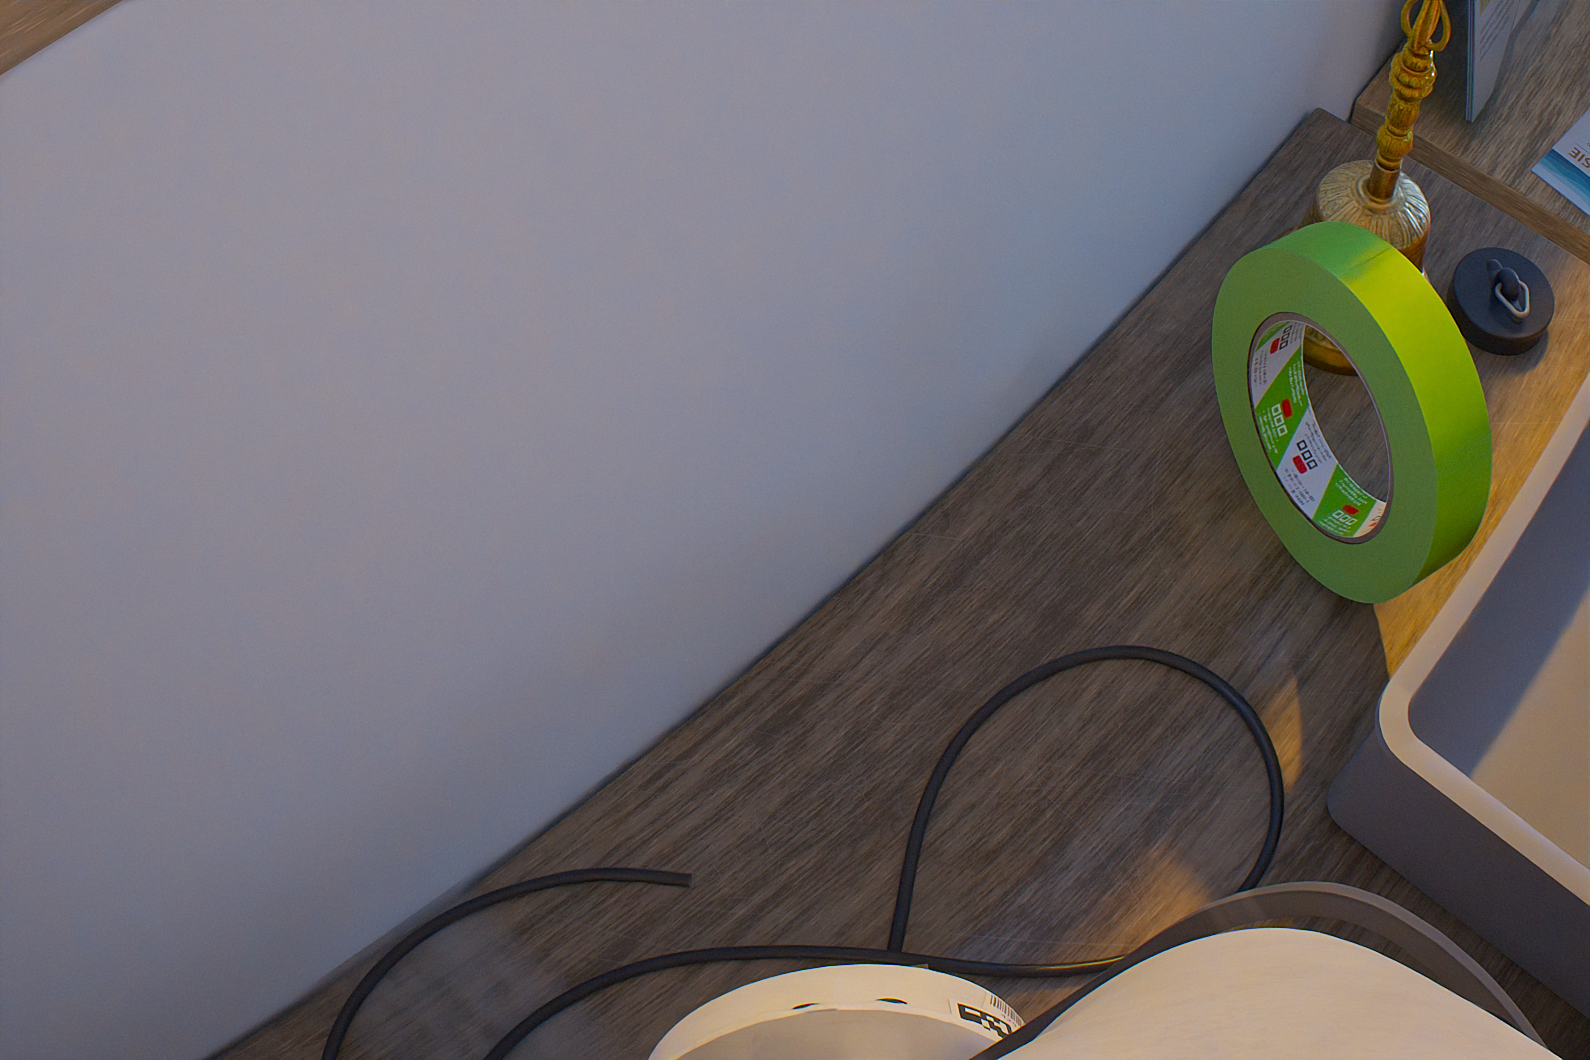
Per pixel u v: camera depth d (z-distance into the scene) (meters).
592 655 0.362
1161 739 0.380
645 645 0.380
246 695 0.273
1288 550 0.419
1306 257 0.368
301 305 0.234
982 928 0.347
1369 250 0.359
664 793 0.400
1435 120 0.604
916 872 0.365
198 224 0.211
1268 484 0.424
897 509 0.453
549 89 0.249
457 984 0.358
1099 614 0.419
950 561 0.445
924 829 0.372
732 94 0.285
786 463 0.380
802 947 0.348
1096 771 0.378
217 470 0.238
